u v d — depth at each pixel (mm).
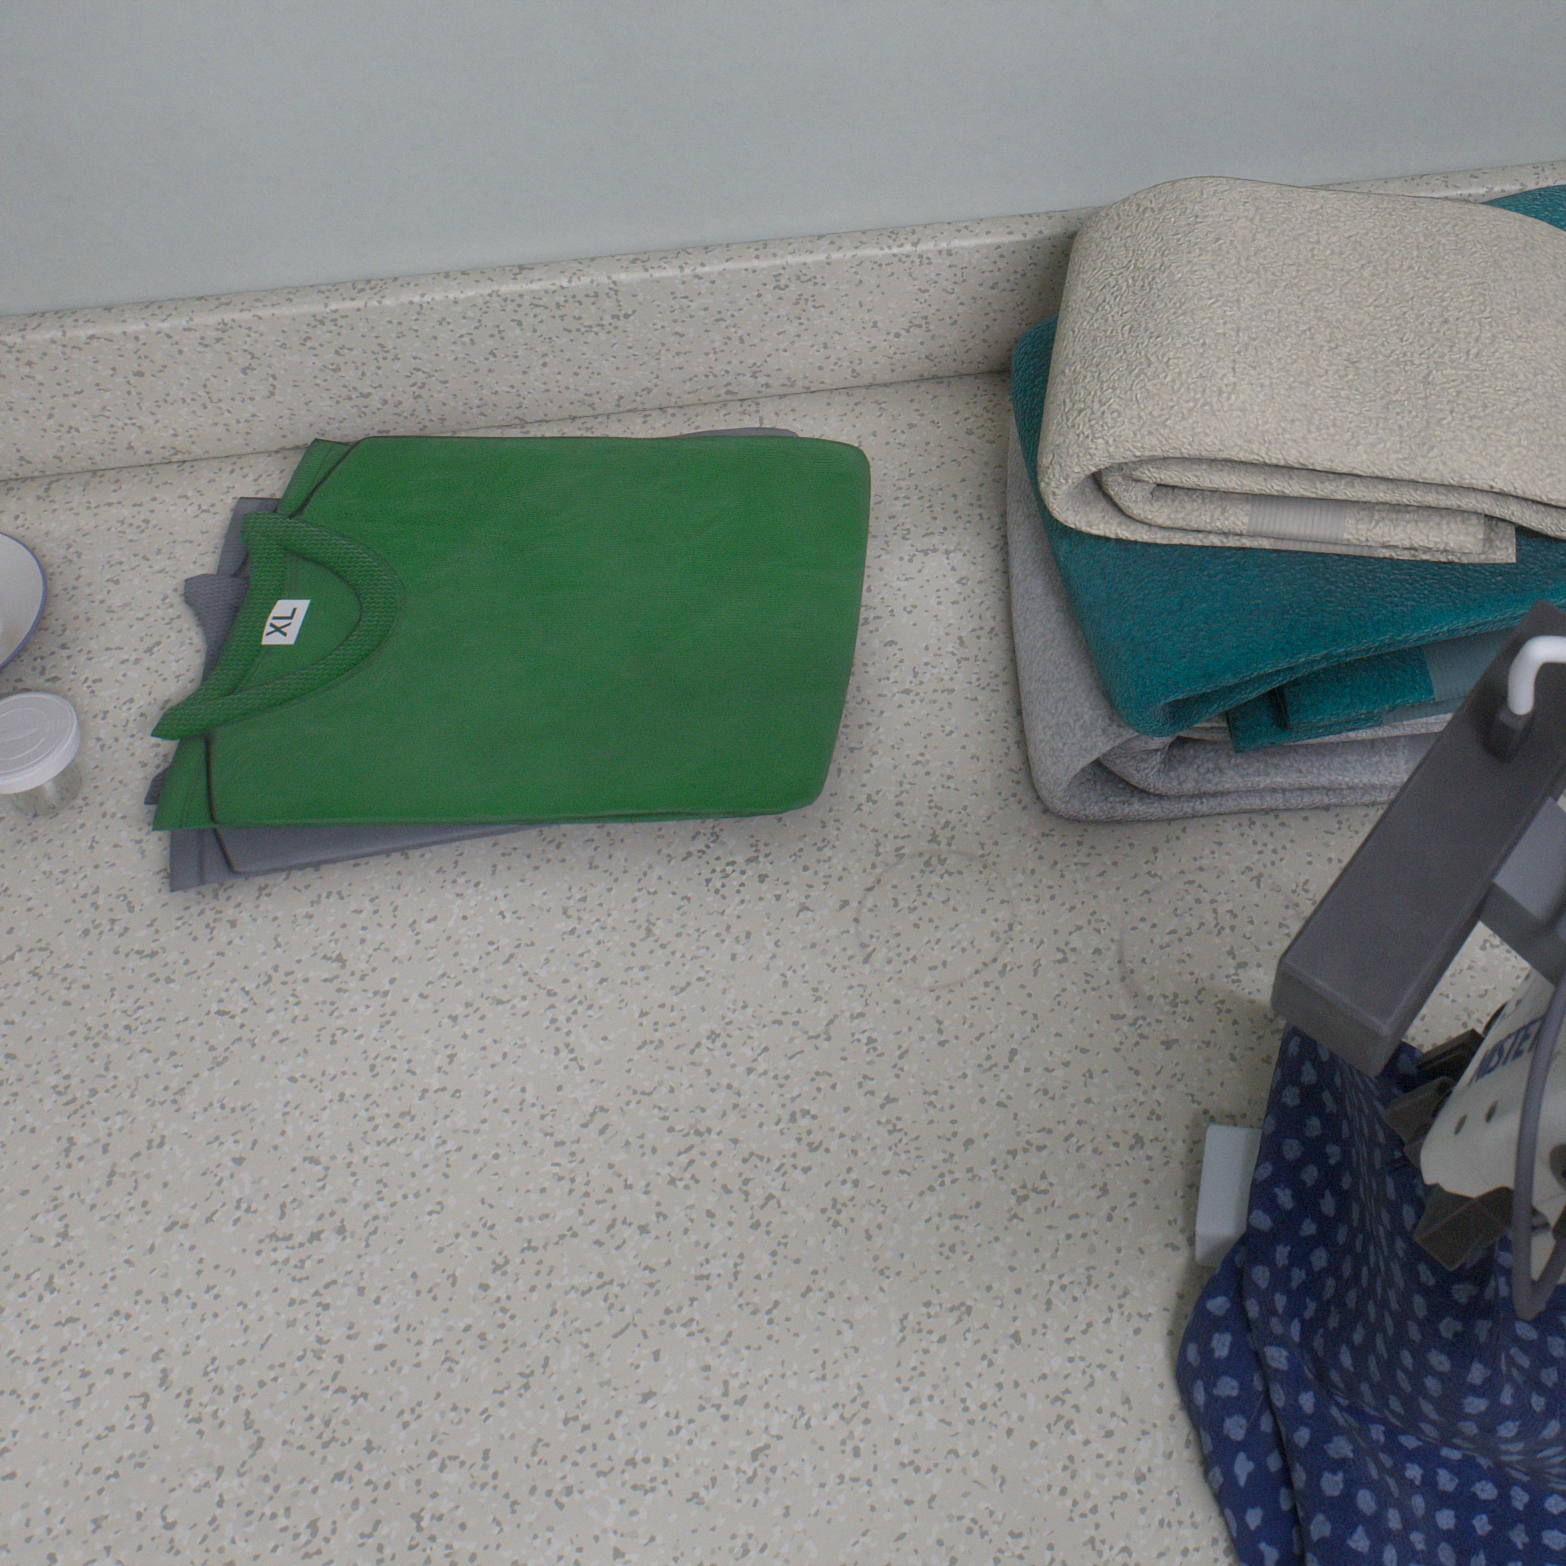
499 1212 775
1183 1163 794
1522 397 827
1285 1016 507
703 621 935
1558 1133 499
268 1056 816
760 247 1025
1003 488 1036
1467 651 853
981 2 965
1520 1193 473
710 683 907
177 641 958
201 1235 767
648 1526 701
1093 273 888
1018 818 901
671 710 895
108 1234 766
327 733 886
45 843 882
